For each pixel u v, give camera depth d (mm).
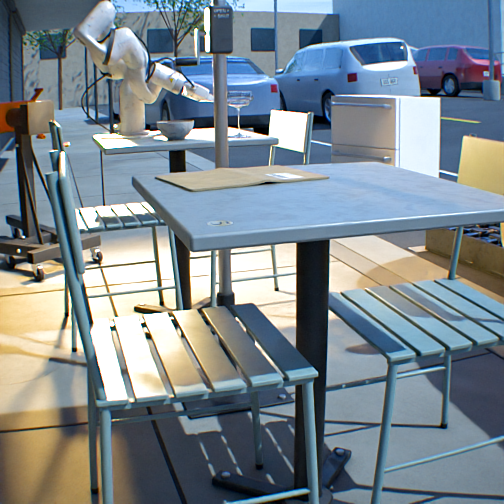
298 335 1258
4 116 3238
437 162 4762
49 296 2862
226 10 1667
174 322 1357
